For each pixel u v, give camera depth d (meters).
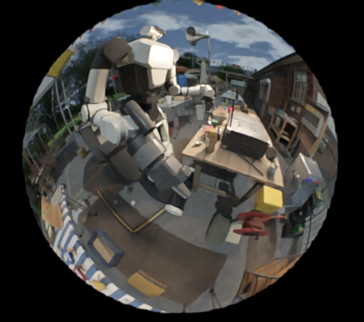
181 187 0.253
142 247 0.656
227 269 0.395
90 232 0.626
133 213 0.954
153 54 0.225
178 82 1.578
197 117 2.695
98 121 0.240
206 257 0.565
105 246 0.500
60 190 0.364
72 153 2.111
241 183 1.160
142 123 0.192
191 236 0.762
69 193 0.994
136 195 1.138
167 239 0.746
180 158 1.598
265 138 0.417
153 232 0.800
